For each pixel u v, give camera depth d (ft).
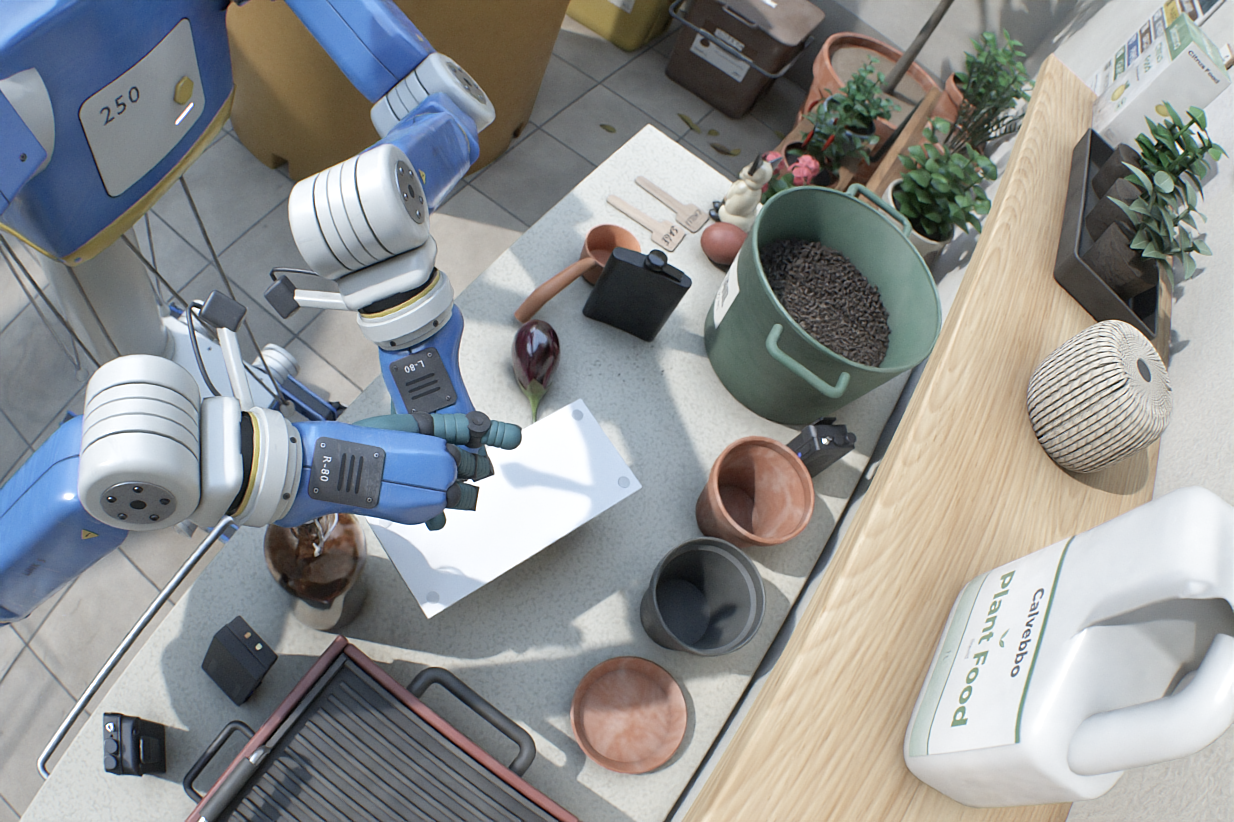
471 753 2.185
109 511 1.083
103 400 1.062
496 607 2.691
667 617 2.848
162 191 2.304
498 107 6.202
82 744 2.008
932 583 1.136
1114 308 1.497
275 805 1.940
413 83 2.191
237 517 1.268
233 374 1.329
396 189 1.401
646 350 3.283
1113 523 0.857
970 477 1.241
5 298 4.971
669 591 2.890
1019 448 1.310
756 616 2.660
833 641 1.047
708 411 3.265
